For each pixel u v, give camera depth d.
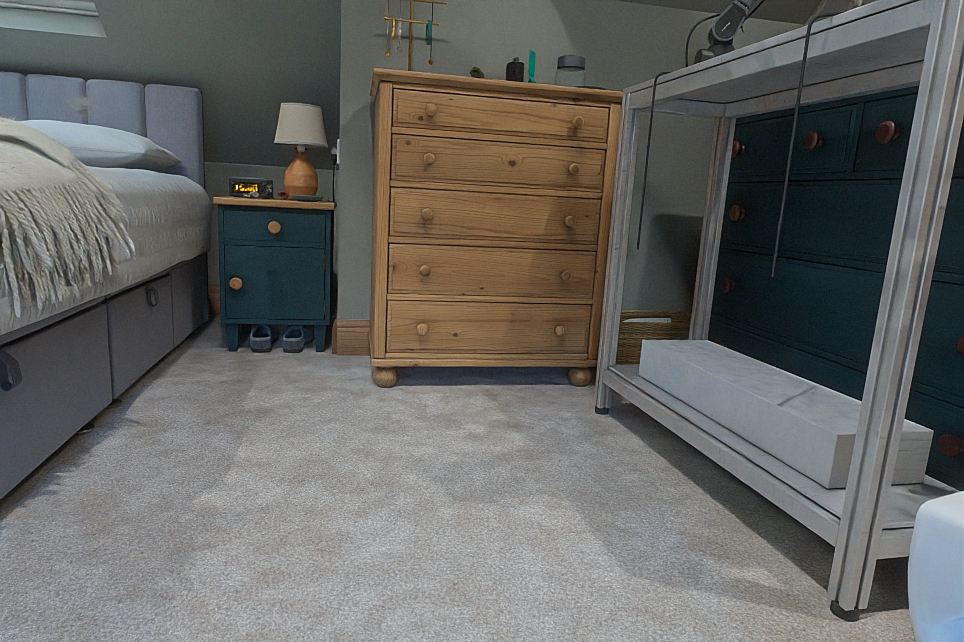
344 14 2.122
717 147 1.762
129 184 1.580
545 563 1.066
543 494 1.317
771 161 1.840
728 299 2.038
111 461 1.356
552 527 1.185
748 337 1.932
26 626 0.848
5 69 2.327
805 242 1.696
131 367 1.717
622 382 1.690
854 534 0.934
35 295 1.055
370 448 1.503
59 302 1.137
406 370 2.186
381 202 1.842
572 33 2.283
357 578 0.995
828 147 1.620
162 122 2.385
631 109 1.671
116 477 1.285
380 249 1.869
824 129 1.634
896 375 0.879
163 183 1.883
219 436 1.523
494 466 1.441
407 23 2.167
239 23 2.243
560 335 2.001
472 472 1.403
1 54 2.272
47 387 1.242
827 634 0.925
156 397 1.771
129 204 1.510
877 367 0.899
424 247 1.896
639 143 2.415
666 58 2.369
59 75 2.368
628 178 1.712
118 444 1.445
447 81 1.798
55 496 1.195
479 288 1.952
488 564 1.053
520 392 2.009
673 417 1.434
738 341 1.982
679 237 2.527
